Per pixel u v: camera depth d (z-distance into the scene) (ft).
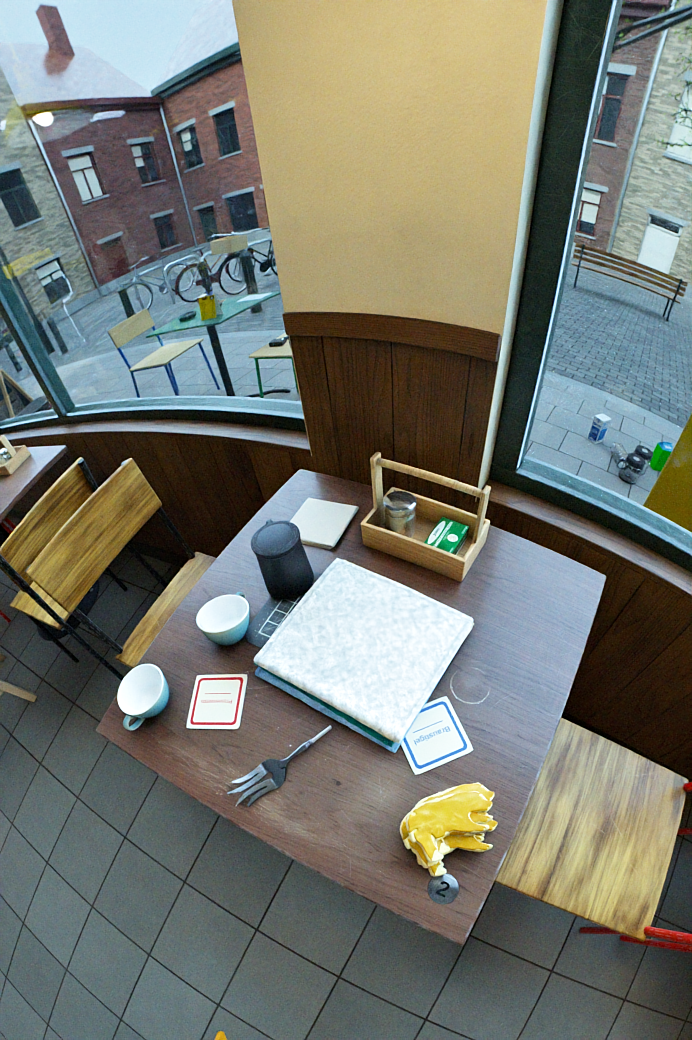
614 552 2.304
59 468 3.956
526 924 4.013
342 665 2.004
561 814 2.806
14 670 5.054
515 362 1.639
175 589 3.441
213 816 4.378
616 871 2.678
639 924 2.560
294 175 0.643
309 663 2.011
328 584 2.154
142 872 4.188
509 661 2.131
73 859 4.214
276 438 2.697
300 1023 3.737
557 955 3.906
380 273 1.212
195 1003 3.771
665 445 5.627
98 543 2.584
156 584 5.371
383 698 1.959
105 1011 3.680
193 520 4.156
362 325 1.531
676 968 3.782
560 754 2.933
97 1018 3.645
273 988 3.845
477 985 3.842
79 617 2.734
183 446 2.999
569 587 2.279
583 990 3.780
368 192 0.737
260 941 3.990
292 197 0.778
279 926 4.038
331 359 1.835
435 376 1.748
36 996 3.657
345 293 1.373
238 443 2.785
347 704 1.937
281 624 2.083
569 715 4.325
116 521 2.634
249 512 3.642
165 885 4.150
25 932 3.907
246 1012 3.760
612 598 2.647
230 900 4.113
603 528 2.366
